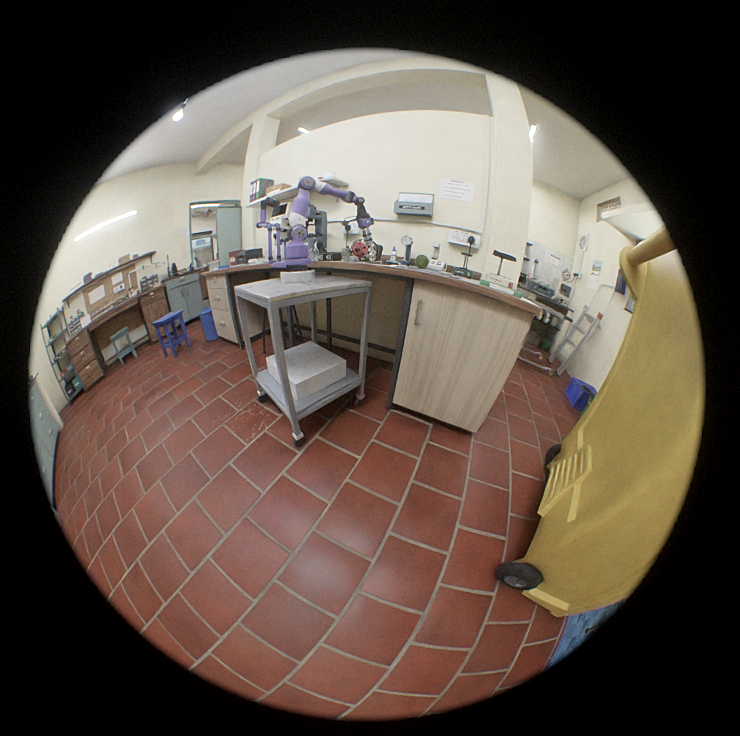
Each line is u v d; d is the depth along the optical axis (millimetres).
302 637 264
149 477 581
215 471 745
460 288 658
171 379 1252
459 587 436
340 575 493
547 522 408
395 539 619
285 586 426
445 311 756
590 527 188
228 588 349
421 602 405
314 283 700
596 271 1185
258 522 609
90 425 572
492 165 532
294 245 632
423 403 1056
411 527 660
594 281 1276
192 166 983
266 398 1162
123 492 427
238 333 1597
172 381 1233
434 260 920
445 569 507
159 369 1354
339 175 942
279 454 891
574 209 1177
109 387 1000
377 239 1159
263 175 1079
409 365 975
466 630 270
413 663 179
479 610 332
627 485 137
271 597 375
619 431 279
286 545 558
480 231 838
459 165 629
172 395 1103
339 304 1585
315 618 341
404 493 787
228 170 1605
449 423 1115
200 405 1073
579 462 443
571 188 858
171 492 579
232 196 2073
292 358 999
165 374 1300
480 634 236
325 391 962
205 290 3616
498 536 587
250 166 993
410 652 227
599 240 921
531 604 268
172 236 1582
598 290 1197
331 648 242
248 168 1012
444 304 743
